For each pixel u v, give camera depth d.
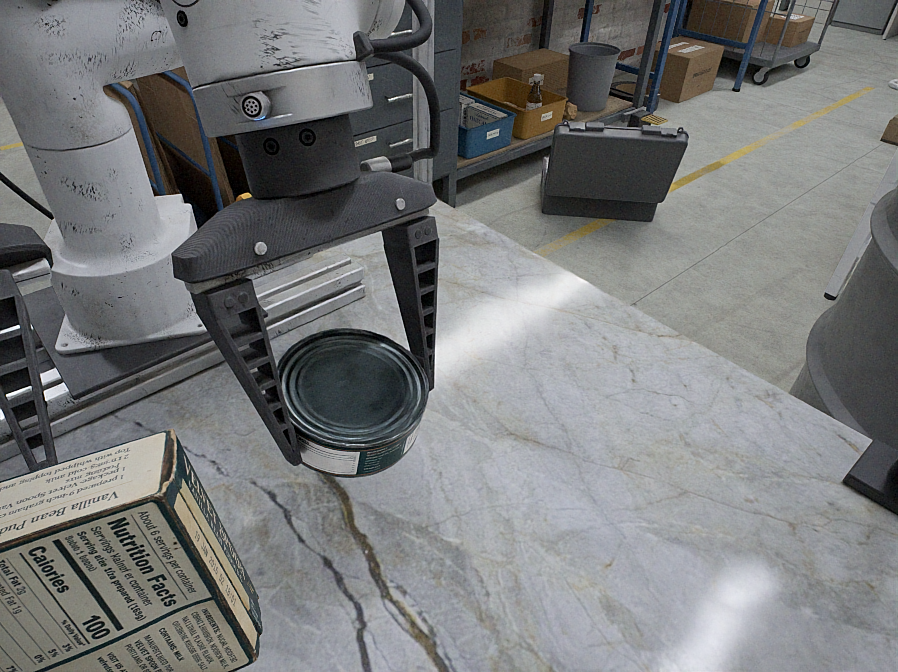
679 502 0.488
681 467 0.516
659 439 0.539
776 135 3.257
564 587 0.431
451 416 0.555
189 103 1.759
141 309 0.534
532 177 2.789
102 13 0.434
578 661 0.392
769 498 0.493
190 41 0.243
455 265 0.749
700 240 2.383
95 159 0.470
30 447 0.234
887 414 0.825
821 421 0.560
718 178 2.826
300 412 0.318
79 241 0.508
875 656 0.399
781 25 4.011
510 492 0.492
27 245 0.244
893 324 0.808
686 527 0.471
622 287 2.121
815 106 3.634
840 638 0.407
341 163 0.275
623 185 2.298
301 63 0.242
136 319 0.538
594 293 0.710
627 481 0.503
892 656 0.399
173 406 0.557
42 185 0.486
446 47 2.060
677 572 0.442
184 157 1.926
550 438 0.537
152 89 1.982
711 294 2.100
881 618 0.419
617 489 0.497
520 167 2.871
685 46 3.653
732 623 0.414
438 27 1.999
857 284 0.913
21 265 0.249
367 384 0.342
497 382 0.591
